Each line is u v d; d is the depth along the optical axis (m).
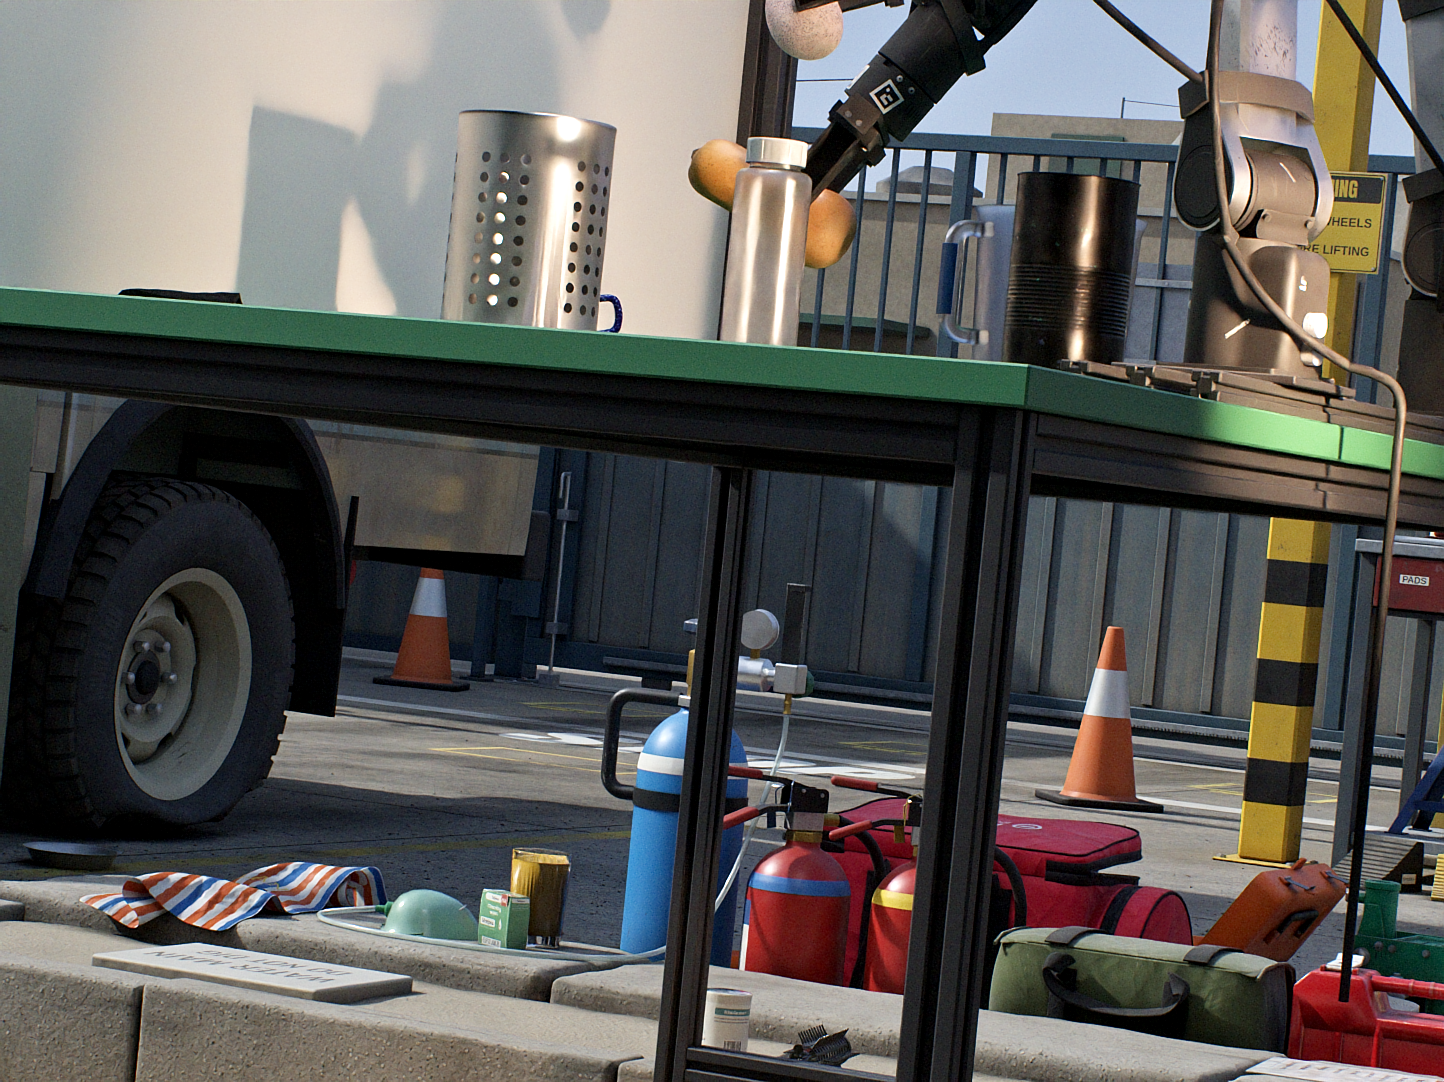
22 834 7.438
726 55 3.811
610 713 5.043
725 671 3.834
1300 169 2.679
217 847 7.547
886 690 14.149
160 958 4.566
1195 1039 4.631
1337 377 9.572
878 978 4.826
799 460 3.802
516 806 9.174
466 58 3.382
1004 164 14.064
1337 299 9.535
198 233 3.052
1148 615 13.778
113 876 5.204
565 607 14.771
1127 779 11.097
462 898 7.056
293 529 8.124
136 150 2.970
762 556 14.445
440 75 3.347
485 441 8.508
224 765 7.770
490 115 2.939
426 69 3.326
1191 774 13.099
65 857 6.894
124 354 2.468
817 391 2.259
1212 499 3.617
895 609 14.204
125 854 7.255
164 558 7.474
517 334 2.333
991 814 2.227
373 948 4.756
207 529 7.587
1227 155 2.641
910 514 14.190
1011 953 4.729
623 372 2.301
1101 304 3.226
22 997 4.388
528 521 8.720
